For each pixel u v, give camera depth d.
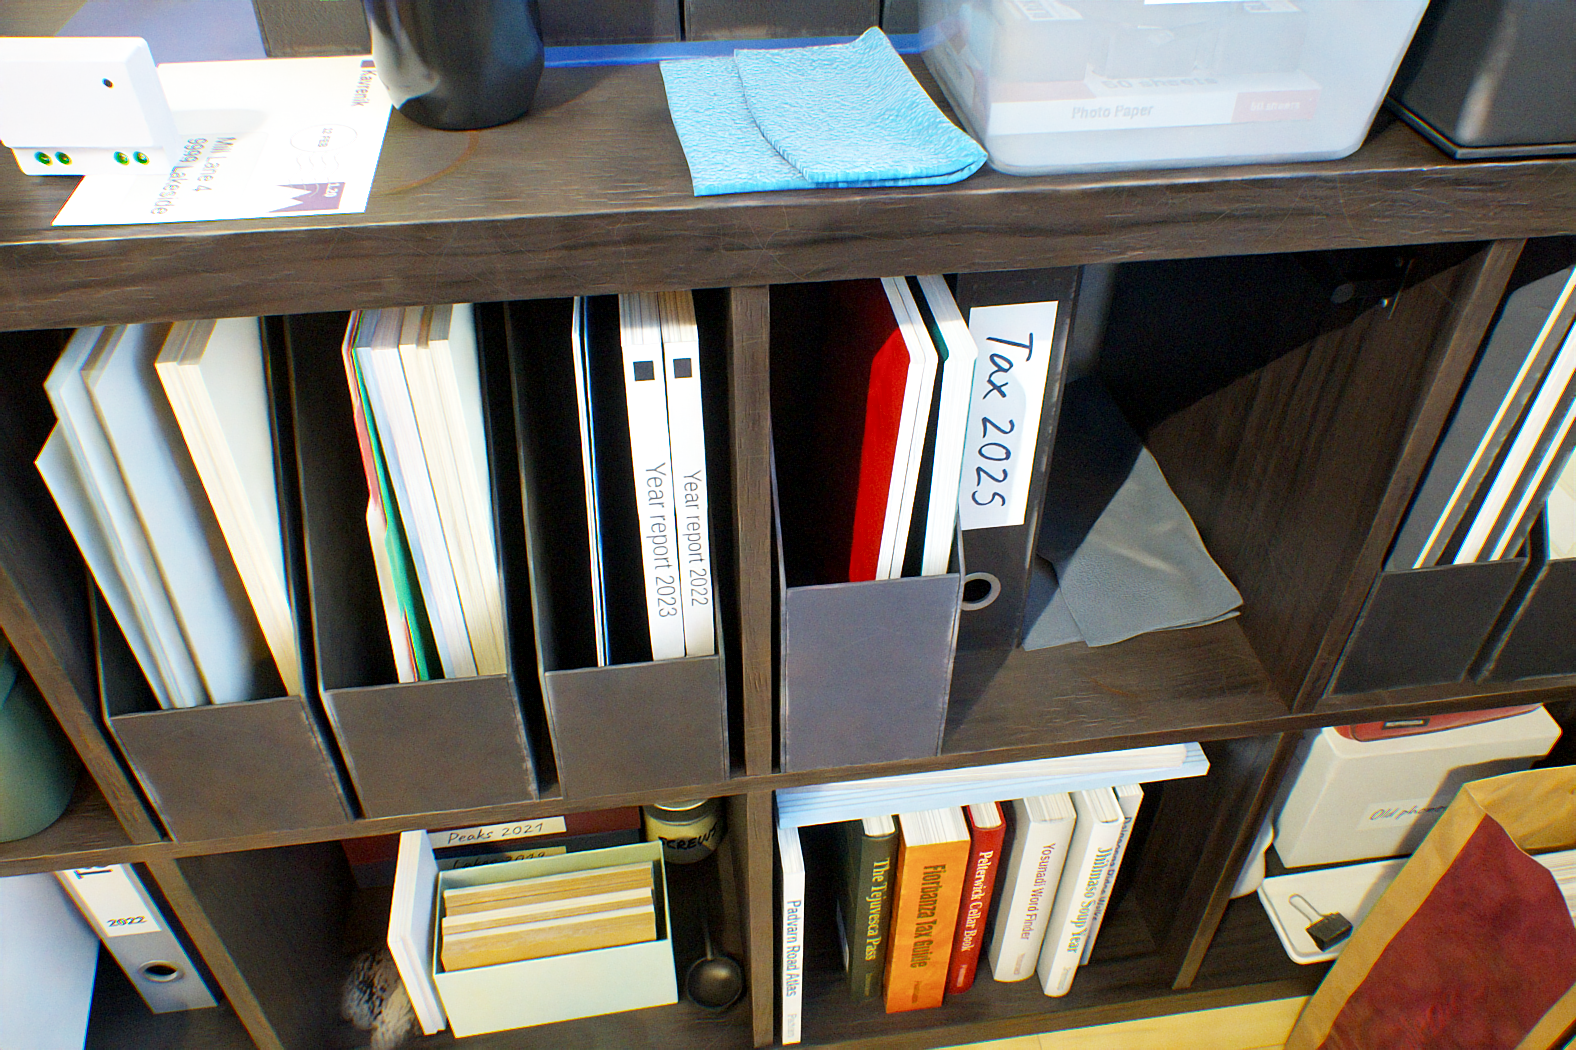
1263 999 1.027
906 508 0.616
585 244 0.478
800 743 0.710
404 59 0.498
